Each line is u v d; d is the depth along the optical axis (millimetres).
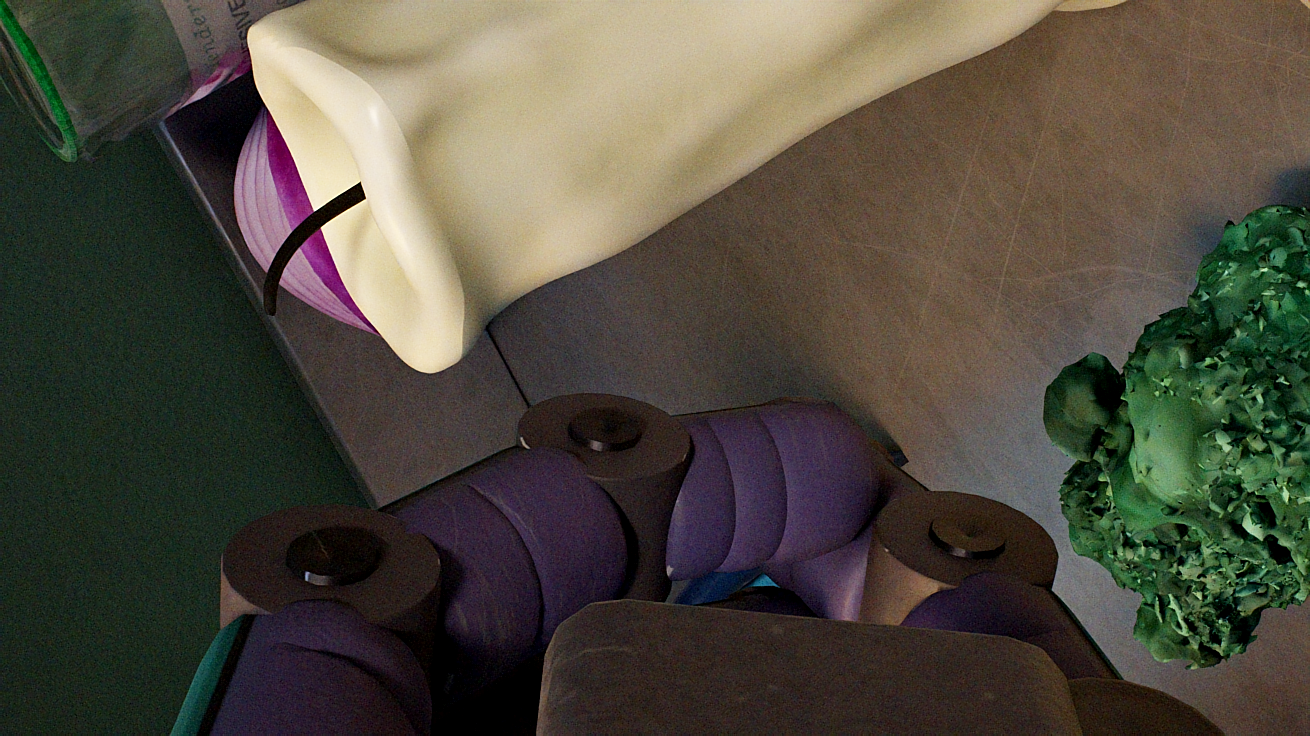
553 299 564
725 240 440
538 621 111
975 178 337
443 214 214
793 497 123
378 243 241
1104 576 381
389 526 107
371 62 212
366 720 93
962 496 132
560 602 112
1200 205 289
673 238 464
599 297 530
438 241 213
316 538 104
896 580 125
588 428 119
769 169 401
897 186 361
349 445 619
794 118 240
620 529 116
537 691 121
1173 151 287
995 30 252
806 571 133
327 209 230
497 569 108
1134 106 289
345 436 617
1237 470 247
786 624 52
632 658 50
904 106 343
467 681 108
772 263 426
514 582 109
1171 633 319
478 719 118
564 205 223
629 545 118
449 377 631
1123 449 283
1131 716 110
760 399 477
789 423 125
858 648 52
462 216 216
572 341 571
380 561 104
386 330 240
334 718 92
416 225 211
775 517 122
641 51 223
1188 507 264
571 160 221
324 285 556
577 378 588
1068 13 289
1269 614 338
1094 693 112
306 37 215
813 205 394
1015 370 364
